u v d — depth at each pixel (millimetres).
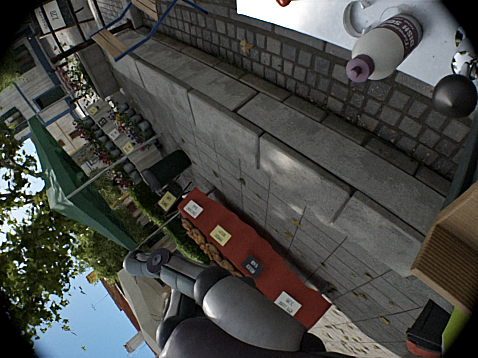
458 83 172
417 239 1003
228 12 1600
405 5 319
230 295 100
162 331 98
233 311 93
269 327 85
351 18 397
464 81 169
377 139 1369
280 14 495
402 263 1155
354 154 1313
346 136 1405
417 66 367
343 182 1223
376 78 312
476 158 241
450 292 178
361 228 1241
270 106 1586
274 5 490
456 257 195
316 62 1372
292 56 1463
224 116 1554
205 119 1782
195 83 1787
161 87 2023
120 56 1453
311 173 1266
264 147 1440
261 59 1668
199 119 1859
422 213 1081
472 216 182
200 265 131
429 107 1058
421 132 1164
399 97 1140
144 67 2020
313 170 1254
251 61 1760
